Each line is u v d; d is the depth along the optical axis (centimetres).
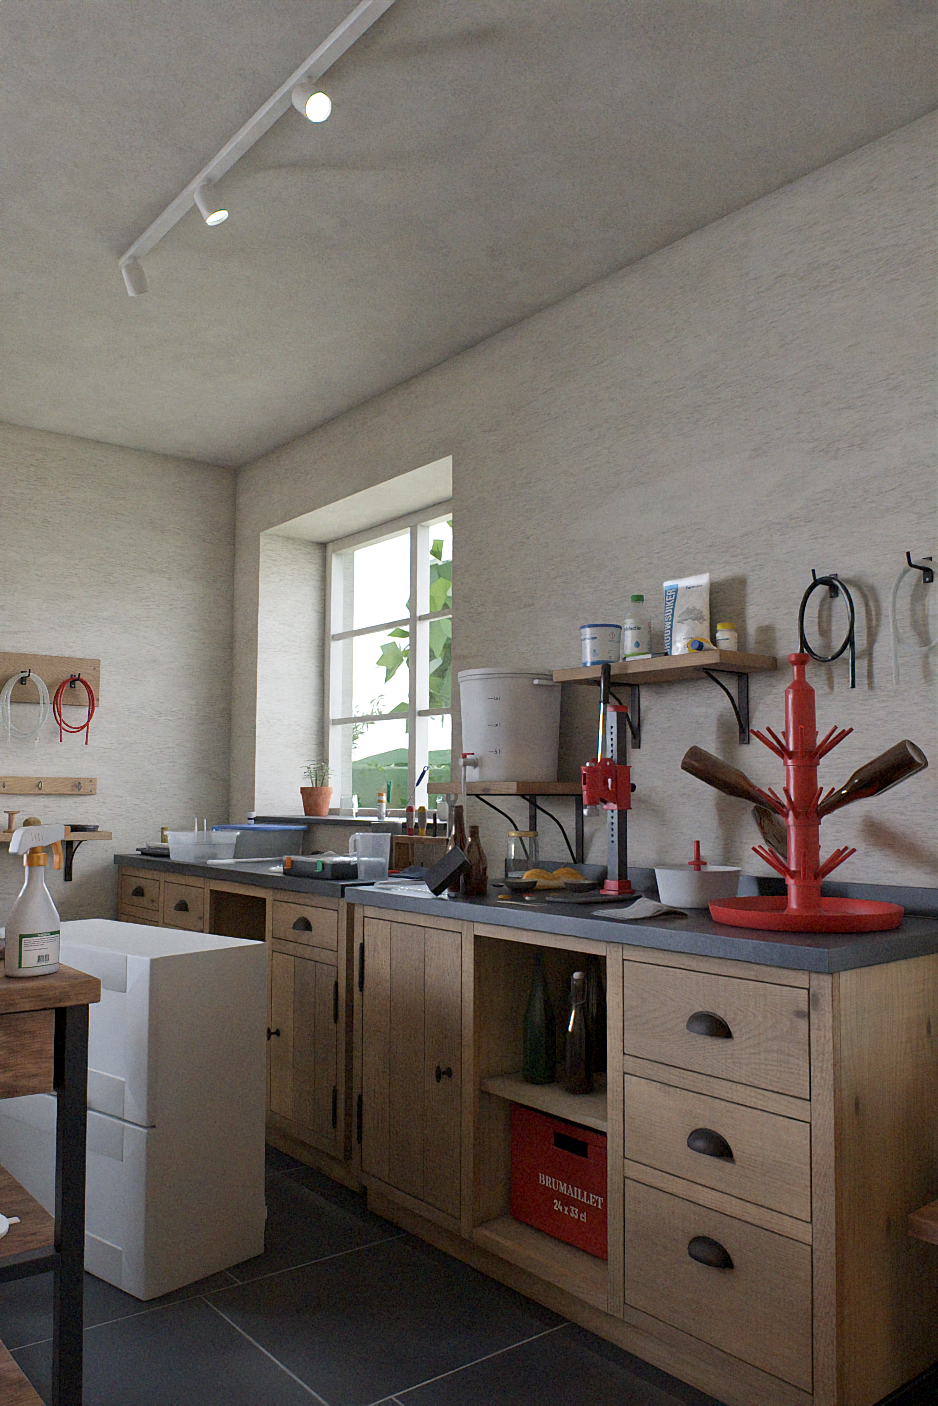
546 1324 224.4
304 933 321.2
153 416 425.9
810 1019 179.5
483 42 211.5
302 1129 316.2
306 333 348.9
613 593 300.8
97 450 455.3
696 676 271.2
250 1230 256.7
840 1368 172.0
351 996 302.7
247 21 205.4
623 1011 213.2
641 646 275.5
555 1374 204.4
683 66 218.1
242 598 484.2
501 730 291.8
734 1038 191.5
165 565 471.5
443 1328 222.6
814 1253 176.0
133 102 230.0
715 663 244.5
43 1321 223.1
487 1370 205.9
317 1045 312.0
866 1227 178.9
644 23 205.7
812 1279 176.4
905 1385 199.1
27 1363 206.0
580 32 208.4
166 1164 239.1
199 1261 244.5
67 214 275.4
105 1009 249.3
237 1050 256.7
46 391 398.6
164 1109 239.5
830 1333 172.7
